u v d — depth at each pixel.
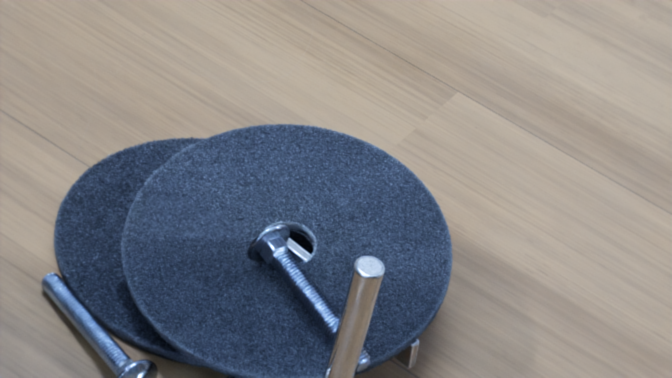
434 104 1.007
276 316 0.827
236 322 0.824
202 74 0.988
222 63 0.998
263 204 0.870
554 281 0.922
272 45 1.018
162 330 0.819
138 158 0.921
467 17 1.071
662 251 0.954
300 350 0.816
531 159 0.988
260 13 1.037
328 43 1.028
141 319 0.843
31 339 0.829
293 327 0.823
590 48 1.072
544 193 0.970
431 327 0.882
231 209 0.867
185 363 0.836
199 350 0.812
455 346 0.876
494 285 0.912
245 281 0.839
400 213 0.871
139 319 0.843
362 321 0.741
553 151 0.996
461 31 1.060
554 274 0.926
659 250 0.954
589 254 0.941
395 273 0.847
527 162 0.986
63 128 0.936
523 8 1.088
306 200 0.873
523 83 1.035
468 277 0.912
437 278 0.847
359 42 1.034
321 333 0.823
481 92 1.022
